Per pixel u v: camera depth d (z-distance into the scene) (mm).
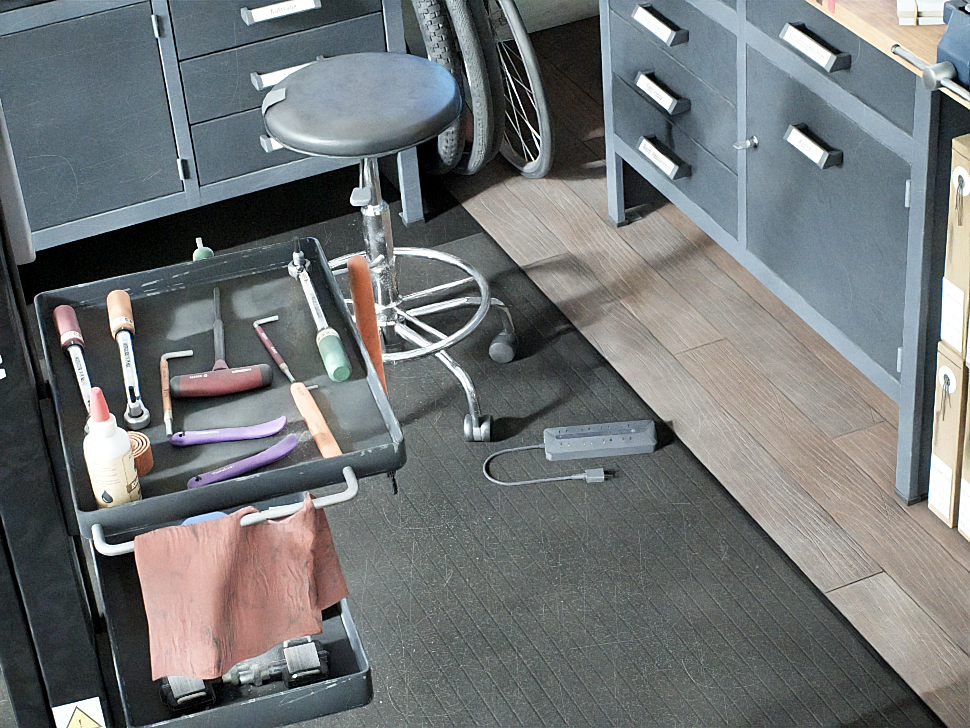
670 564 3345
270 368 2110
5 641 2148
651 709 3071
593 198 4368
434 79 3457
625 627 3227
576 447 3598
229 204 4463
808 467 3539
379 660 3206
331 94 3446
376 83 3469
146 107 3938
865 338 3404
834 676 3100
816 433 3619
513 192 4414
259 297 2261
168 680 2200
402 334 3684
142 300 2275
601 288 4068
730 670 3128
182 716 2117
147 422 2067
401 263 4196
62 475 2070
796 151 3438
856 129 3232
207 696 2177
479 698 3118
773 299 3988
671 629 3215
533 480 3548
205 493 1936
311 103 3418
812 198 3434
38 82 3822
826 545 3363
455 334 3585
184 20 3881
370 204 3572
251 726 2148
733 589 3283
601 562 3363
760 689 3089
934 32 3006
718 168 3735
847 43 3182
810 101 3344
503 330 3869
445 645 3223
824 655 3140
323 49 4033
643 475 3548
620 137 4116
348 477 1952
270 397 2098
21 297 2039
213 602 1923
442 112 3392
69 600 2143
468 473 3590
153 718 2181
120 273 4254
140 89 3914
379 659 3207
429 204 4398
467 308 4035
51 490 2064
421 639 3239
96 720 2239
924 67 2779
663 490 3509
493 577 3351
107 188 3990
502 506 3505
